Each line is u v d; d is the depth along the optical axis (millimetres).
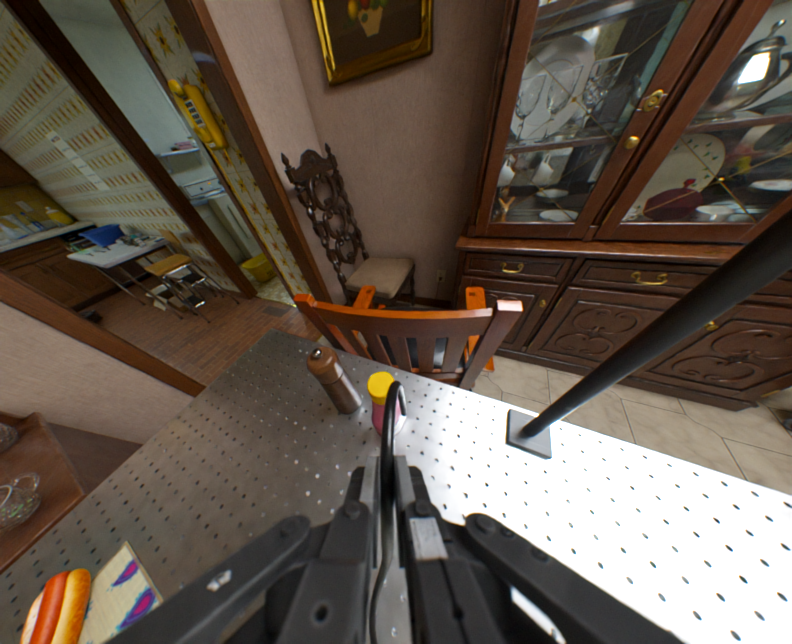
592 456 294
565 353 1180
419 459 322
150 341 2143
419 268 1653
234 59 836
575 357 1164
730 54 475
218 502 320
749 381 884
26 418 574
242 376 495
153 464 377
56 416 637
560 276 902
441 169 1129
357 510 64
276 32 950
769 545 220
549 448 298
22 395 579
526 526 259
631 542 235
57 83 1275
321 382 301
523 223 871
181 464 370
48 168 2186
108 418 737
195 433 408
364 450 342
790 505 237
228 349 1874
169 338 2131
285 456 354
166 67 934
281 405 424
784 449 884
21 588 283
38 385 598
